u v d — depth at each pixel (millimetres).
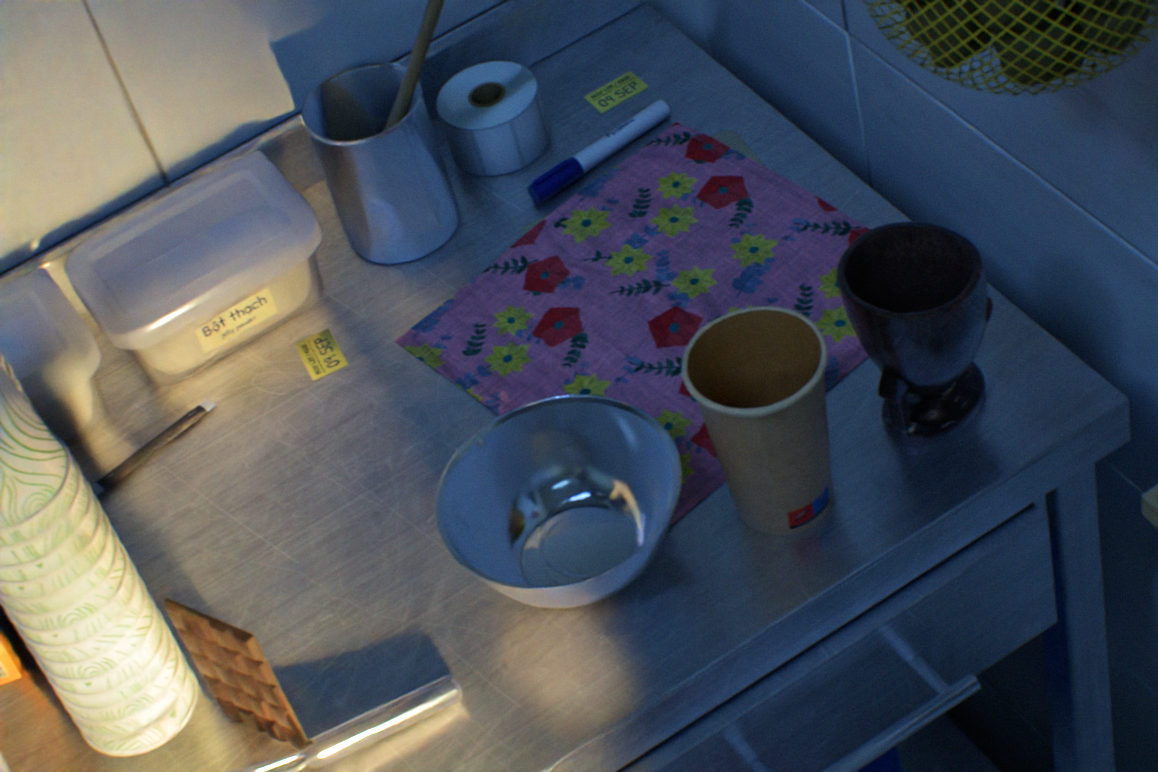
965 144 1634
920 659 1491
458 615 1469
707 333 1411
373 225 1687
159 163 1745
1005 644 1544
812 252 1623
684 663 1405
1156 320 1521
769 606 1421
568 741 1383
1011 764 2263
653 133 1758
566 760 1378
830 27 1733
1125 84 1399
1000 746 2264
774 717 1447
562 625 1445
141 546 1570
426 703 1403
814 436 1399
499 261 1691
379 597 1493
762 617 1416
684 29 1947
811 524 1455
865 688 1483
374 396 1623
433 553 1509
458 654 1447
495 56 1822
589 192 1718
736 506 1467
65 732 1470
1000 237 1663
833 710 1478
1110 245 1522
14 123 1657
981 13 1211
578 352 1607
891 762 1975
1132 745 1955
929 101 1649
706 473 1506
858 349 1554
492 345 1632
